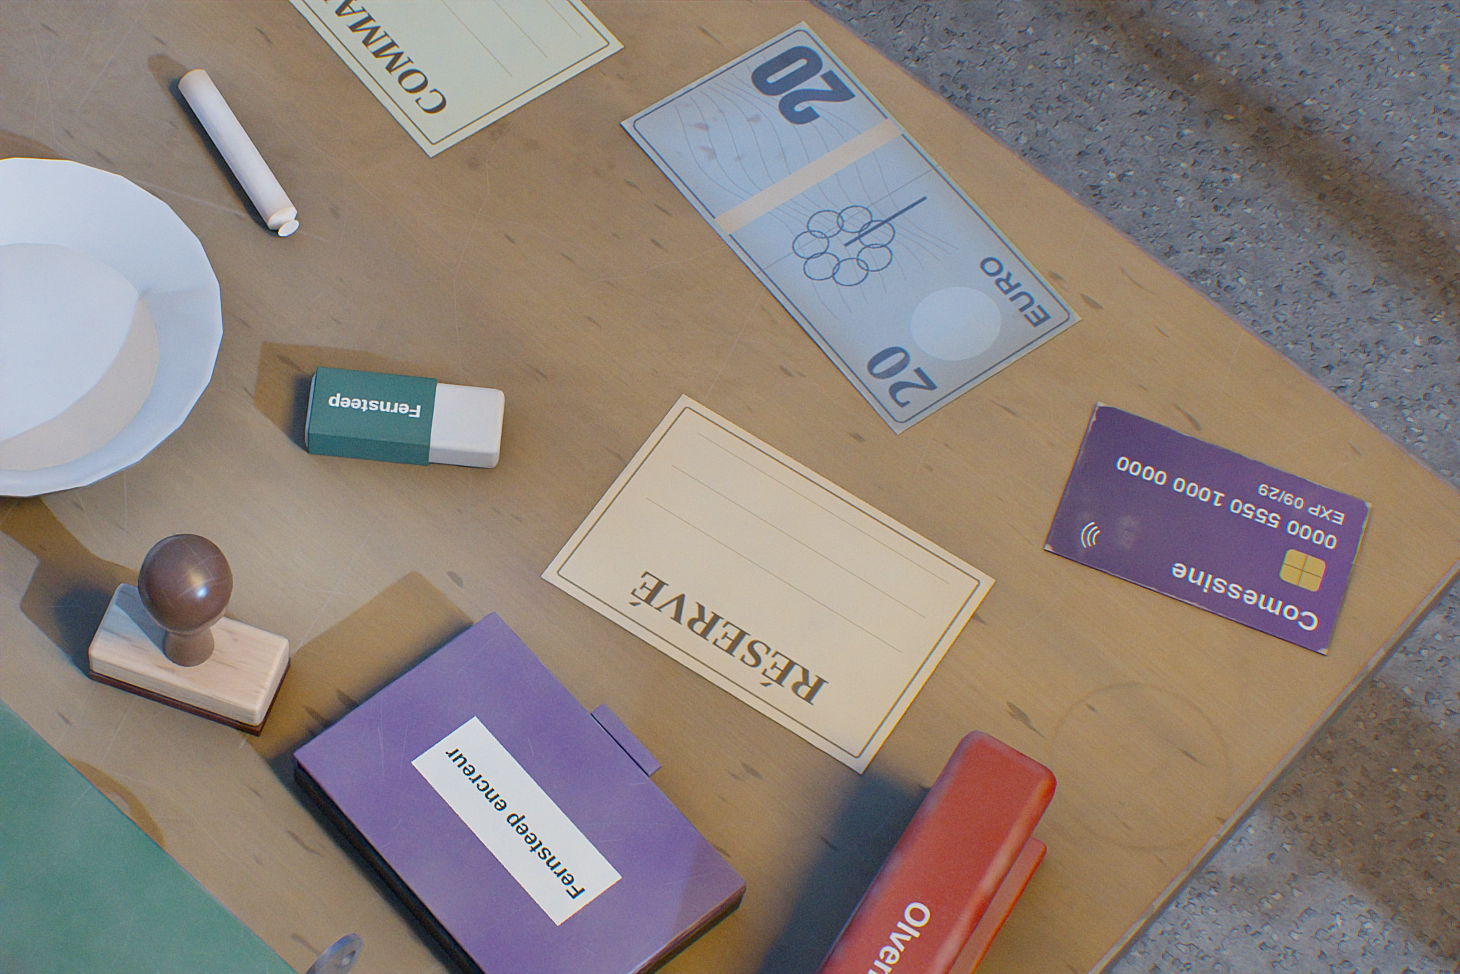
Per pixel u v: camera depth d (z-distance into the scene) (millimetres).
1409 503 975
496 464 971
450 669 920
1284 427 987
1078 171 1925
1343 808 1726
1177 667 945
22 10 1049
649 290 1003
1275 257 1900
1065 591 956
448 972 892
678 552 958
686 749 928
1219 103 1954
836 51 1051
